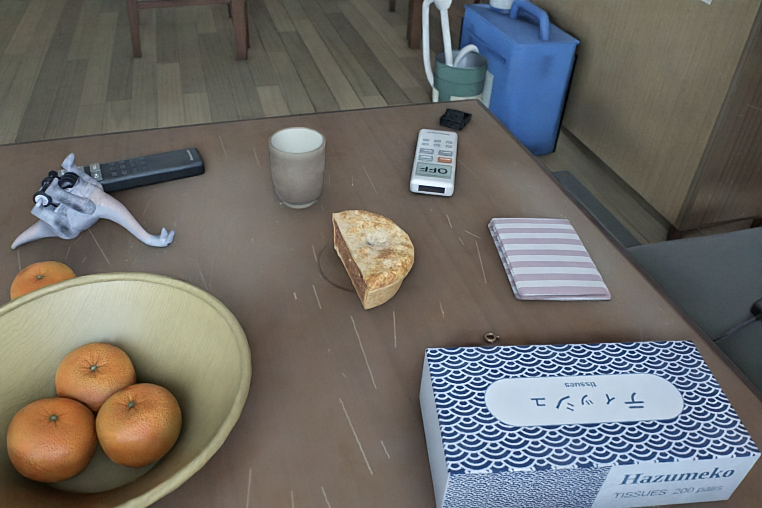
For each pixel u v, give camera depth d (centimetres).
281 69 207.9
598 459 42.9
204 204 76.1
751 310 102.9
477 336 60.6
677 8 122.1
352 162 85.7
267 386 54.6
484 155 88.9
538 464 42.5
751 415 54.1
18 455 42.2
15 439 42.4
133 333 53.9
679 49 123.4
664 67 128.3
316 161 72.1
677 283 109.3
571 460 42.8
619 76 142.8
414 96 195.4
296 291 64.5
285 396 53.8
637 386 48.3
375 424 51.9
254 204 76.6
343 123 94.8
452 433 44.2
